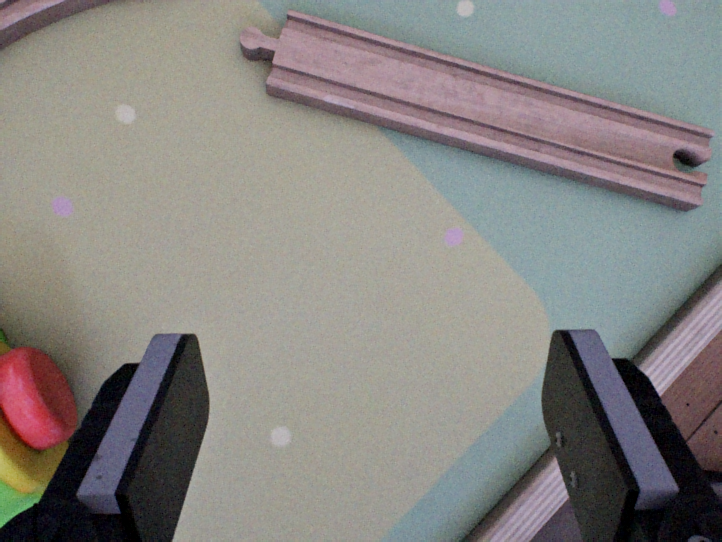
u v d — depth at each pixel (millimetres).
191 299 279
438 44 313
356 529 268
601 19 324
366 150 299
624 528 86
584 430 98
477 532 268
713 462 818
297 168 294
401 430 277
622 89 318
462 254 295
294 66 290
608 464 88
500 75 300
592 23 323
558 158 295
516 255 297
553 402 115
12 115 286
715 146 317
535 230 300
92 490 83
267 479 268
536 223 301
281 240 287
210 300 279
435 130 292
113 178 285
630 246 303
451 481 276
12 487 214
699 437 822
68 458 93
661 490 82
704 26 329
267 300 282
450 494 274
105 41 296
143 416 94
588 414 96
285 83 288
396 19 313
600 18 324
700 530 74
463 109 295
